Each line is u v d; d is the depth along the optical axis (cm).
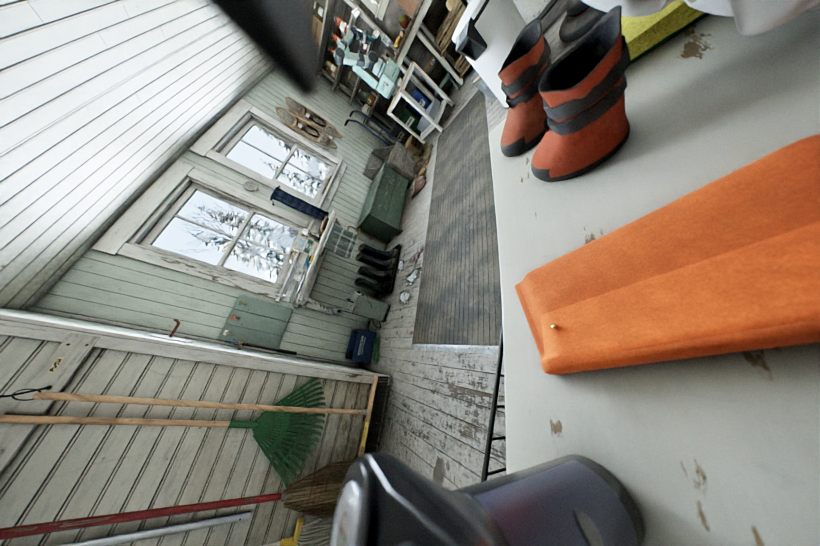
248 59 181.9
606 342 11.6
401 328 153.7
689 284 9.6
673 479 8.8
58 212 95.1
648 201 13.2
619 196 14.8
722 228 9.3
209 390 87.9
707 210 9.8
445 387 97.6
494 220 109.4
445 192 170.3
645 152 14.2
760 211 8.5
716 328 8.5
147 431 74.3
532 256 19.6
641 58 16.6
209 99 159.0
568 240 17.1
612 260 12.7
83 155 96.2
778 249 7.8
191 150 158.8
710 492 8.0
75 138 90.8
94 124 95.6
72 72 81.4
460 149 174.8
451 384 95.4
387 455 6.7
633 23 16.0
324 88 266.6
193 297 137.9
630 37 15.8
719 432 8.3
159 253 131.9
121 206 124.6
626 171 14.9
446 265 132.9
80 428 65.8
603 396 11.9
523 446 14.5
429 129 235.9
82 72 84.2
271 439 93.3
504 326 19.6
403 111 268.5
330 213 220.7
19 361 62.3
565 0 113.7
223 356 92.8
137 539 64.2
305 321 177.5
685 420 9.2
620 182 15.1
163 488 72.6
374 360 169.4
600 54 12.6
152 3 97.4
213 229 159.3
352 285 213.2
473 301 102.4
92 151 99.2
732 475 7.7
